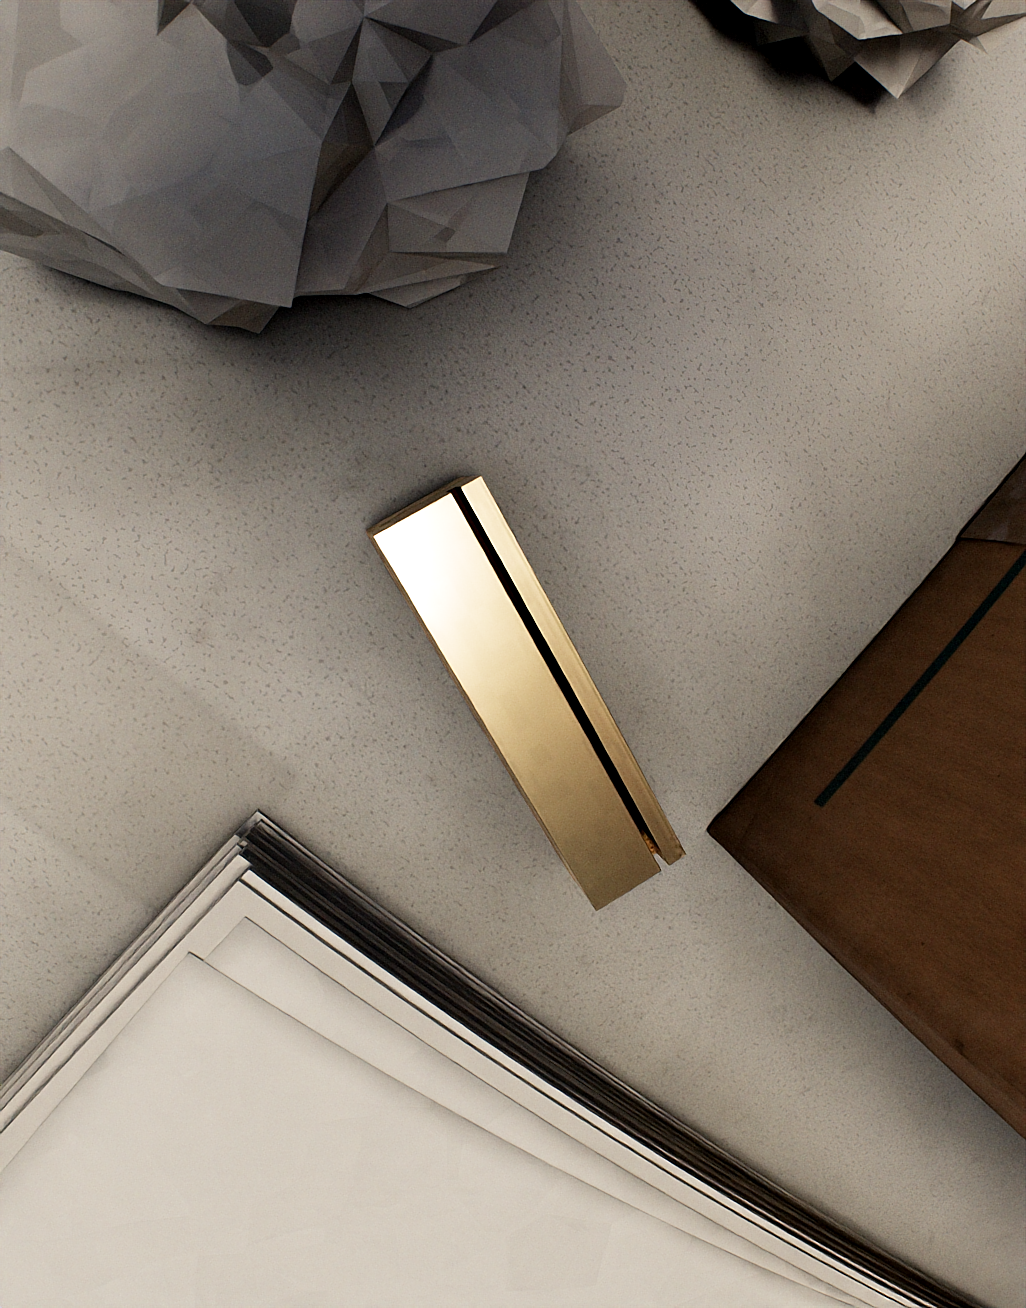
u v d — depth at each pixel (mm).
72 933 194
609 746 188
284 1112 177
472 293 189
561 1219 201
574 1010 229
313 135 106
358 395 188
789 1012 247
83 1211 171
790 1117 256
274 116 106
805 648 225
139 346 175
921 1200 282
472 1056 186
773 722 227
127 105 110
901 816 176
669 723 220
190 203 112
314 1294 189
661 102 191
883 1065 262
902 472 223
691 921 233
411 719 204
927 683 199
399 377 189
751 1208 224
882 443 220
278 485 187
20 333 168
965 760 173
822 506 219
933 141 208
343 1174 184
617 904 226
